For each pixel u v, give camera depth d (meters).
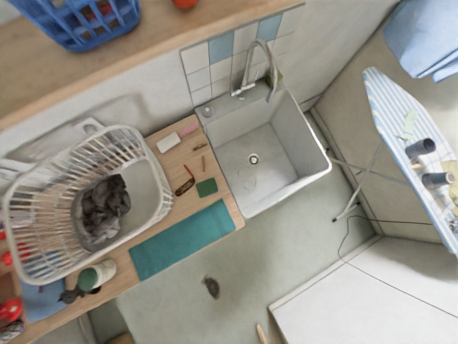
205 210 0.747
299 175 1.115
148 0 0.307
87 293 0.664
